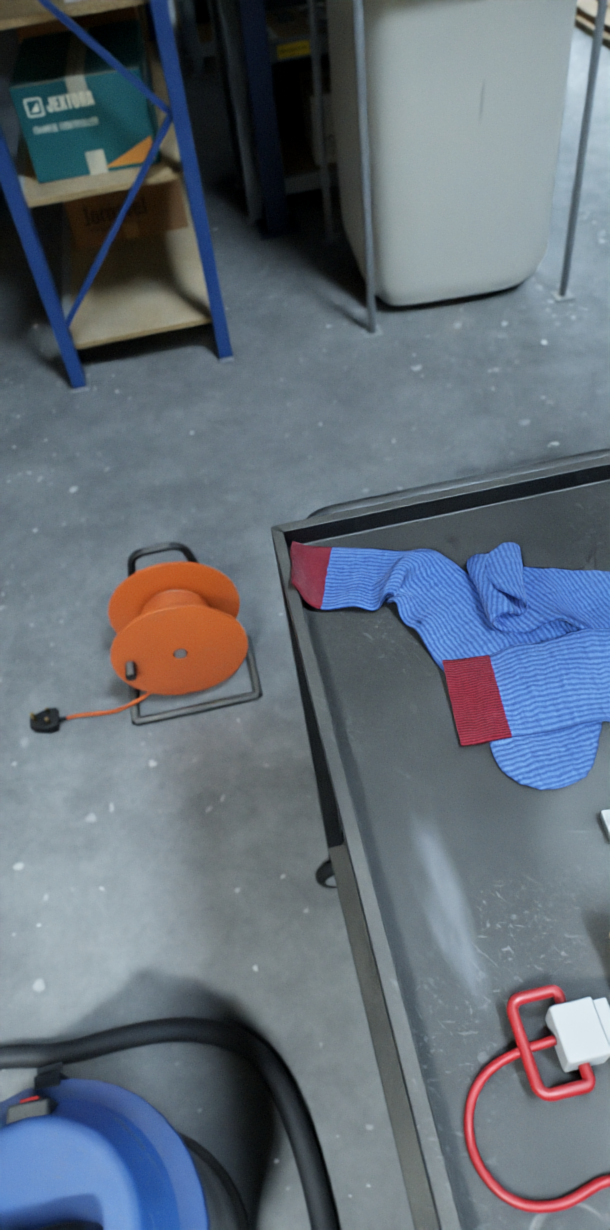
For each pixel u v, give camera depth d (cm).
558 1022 55.5
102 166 226.6
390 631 81.4
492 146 229.6
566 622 77.6
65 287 277.2
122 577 205.3
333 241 303.0
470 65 213.3
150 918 150.2
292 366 255.5
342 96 242.3
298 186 313.3
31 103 212.8
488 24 207.2
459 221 243.6
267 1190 122.2
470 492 89.3
